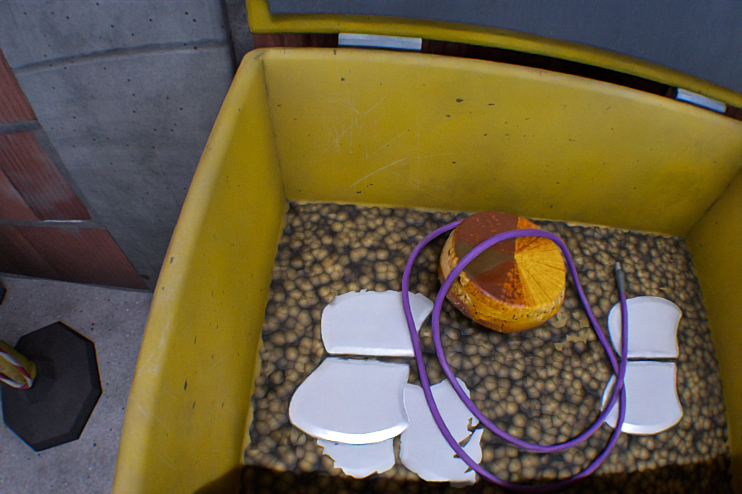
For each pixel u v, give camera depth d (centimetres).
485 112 33.6
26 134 52.5
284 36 41.2
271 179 37.8
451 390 35.2
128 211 64.5
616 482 31.0
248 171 30.6
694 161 34.4
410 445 33.0
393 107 34.0
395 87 32.3
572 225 44.2
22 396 74.0
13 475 70.2
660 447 32.5
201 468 23.5
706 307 39.2
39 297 92.1
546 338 37.8
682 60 27.7
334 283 40.1
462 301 34.0
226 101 27.5
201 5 35.8
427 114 34.3
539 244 36.0
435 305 34.1
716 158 33.5
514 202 42.5
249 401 34.3
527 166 38.2
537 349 37.3
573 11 26.7
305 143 37.9
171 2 35.2
